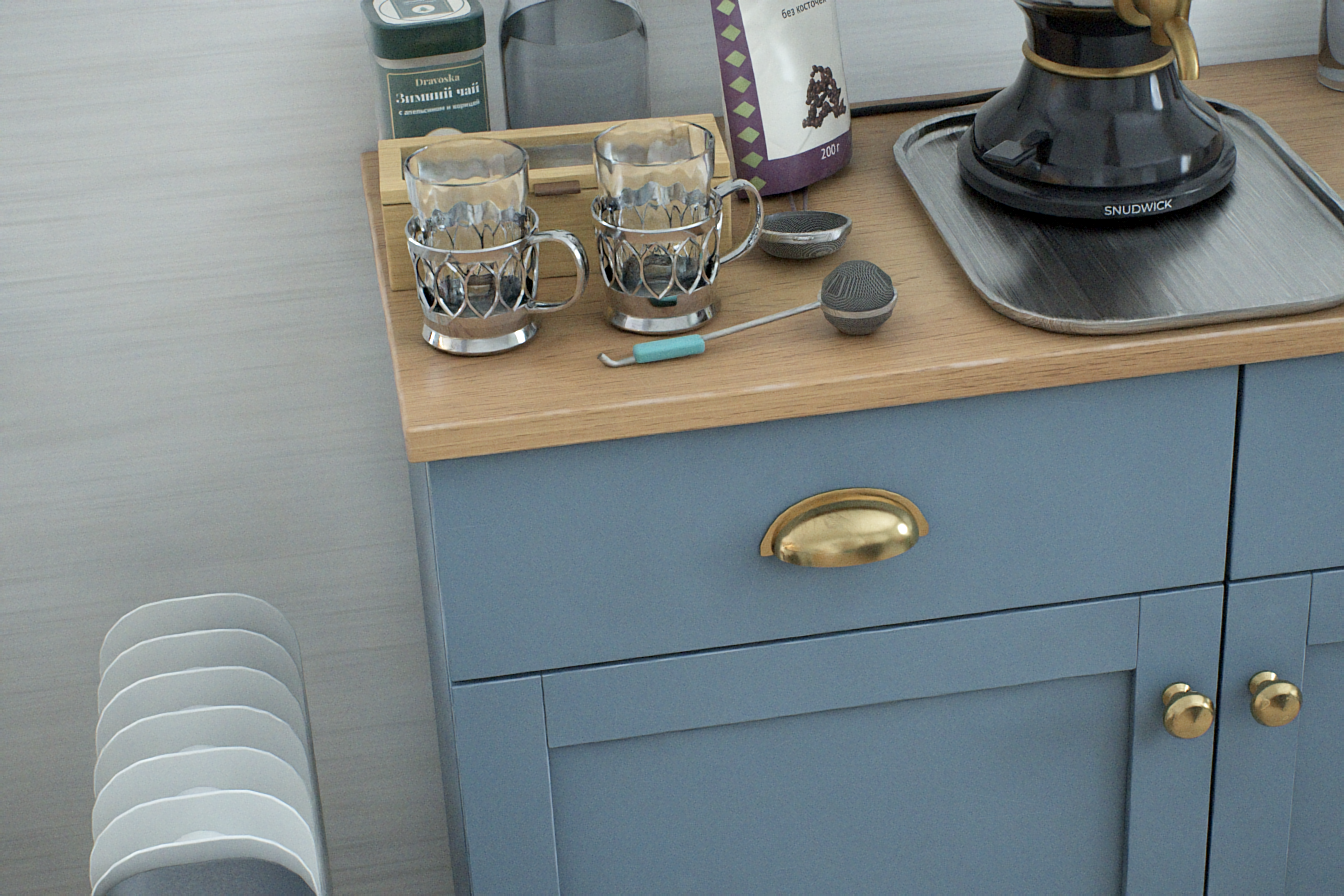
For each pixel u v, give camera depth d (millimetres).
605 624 1565
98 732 1704
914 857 1706
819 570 1574
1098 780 1703
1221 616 1647
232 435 1911
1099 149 1656
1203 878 1749
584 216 1610
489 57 1807
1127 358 1525
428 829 2113
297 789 1643
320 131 1811
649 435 1508
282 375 1895
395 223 1596
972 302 1576
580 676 1580
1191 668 1662
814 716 1636
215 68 1775
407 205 1592
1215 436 1580
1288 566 1637
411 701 2051
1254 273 1590
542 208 1604
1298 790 1738
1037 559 1600
